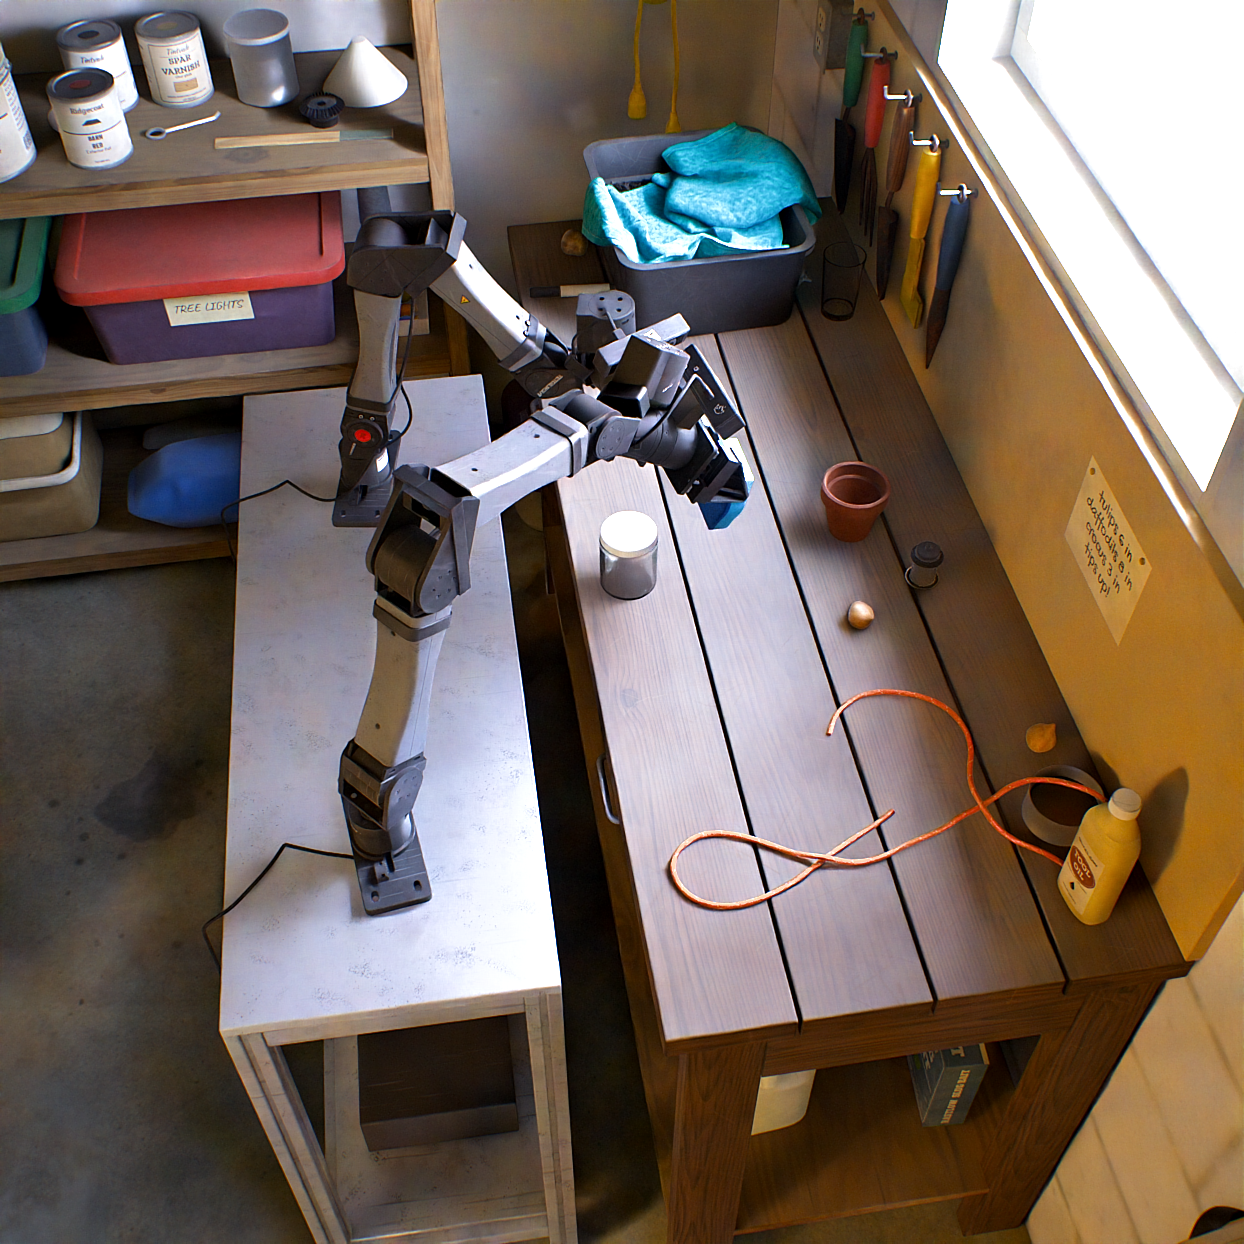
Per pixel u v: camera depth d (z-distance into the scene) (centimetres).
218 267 260.6
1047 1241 212.2
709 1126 171.9
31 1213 221.9
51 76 262.0
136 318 264.1
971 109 190.5
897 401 214.9
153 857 263.7
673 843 164.3
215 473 293.7
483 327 179.6
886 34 212.3
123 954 250.8
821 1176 205.6
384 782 153.2
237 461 294.9
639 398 154.9
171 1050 239.3
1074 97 182.9
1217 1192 157.6
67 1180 225.2
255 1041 152.9
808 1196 203.7
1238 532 137.3
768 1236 219.6
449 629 186.3
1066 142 185.1
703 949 155.5
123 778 275.2
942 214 198.6
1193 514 143.9
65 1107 232.9
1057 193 177.4
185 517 295.6
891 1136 209.4
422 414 213.9
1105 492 159.4
